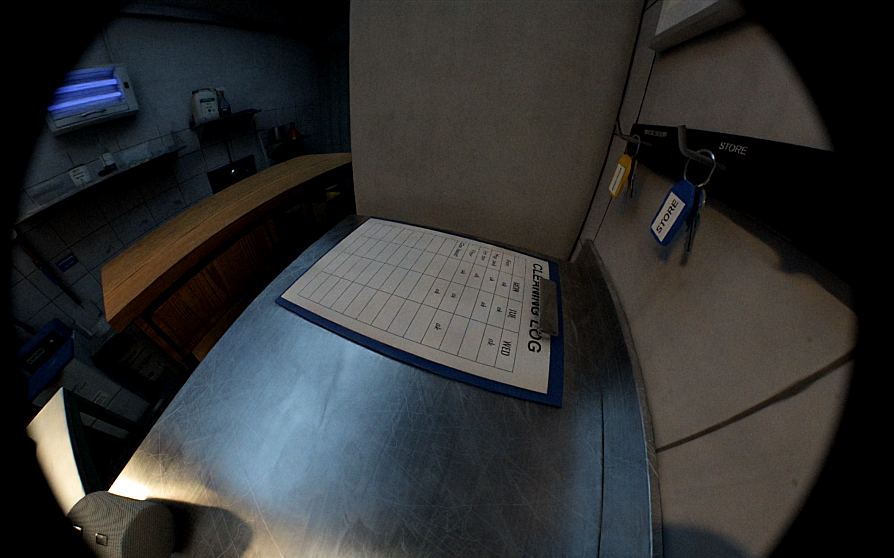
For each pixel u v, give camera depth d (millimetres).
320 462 126
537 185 331
